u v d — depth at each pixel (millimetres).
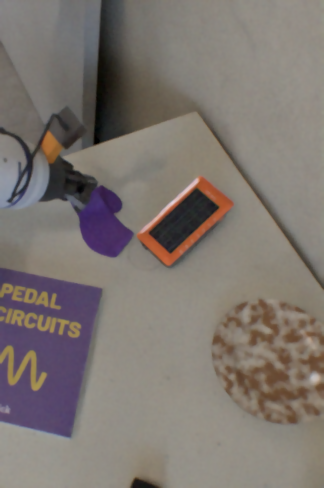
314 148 829
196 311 885
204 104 1098
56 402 796
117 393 823
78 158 1040
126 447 785
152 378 833
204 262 929
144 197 995
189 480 763
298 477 763
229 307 888
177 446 785
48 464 775
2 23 2090
